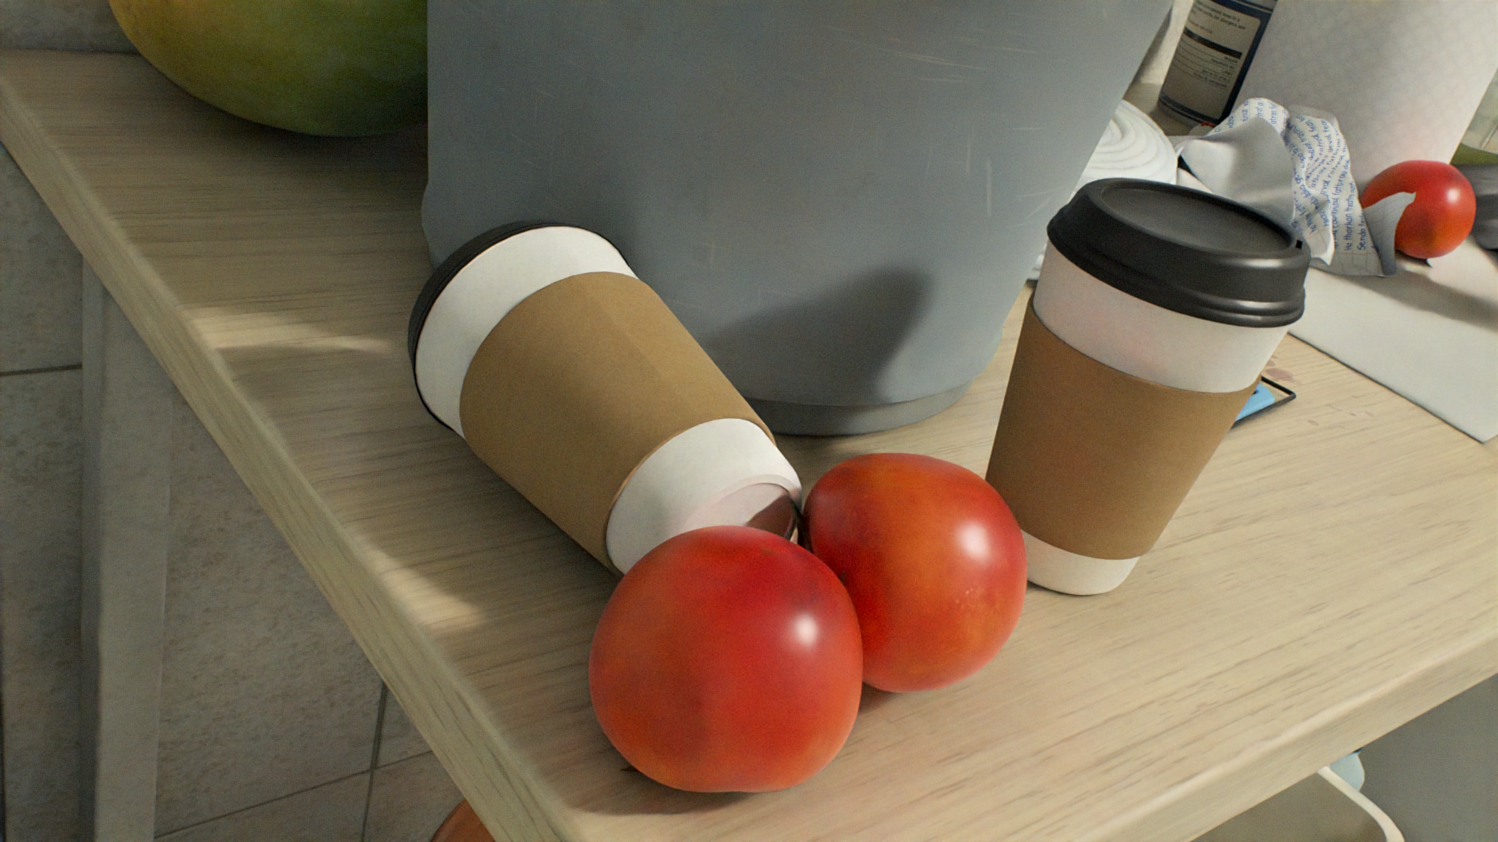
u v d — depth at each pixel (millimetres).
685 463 305
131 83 552
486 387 332
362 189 515
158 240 442
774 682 261
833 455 423
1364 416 551
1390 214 726
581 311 331
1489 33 746
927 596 294
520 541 347
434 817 985
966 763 313
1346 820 1133
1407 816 1608
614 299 336
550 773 280
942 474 308
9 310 614
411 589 320
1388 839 1095
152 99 543
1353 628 406
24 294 615
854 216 377
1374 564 444
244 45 480
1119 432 348
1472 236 839
